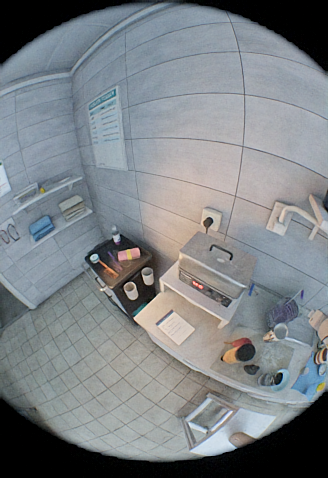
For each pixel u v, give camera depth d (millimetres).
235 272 424
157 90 455
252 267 430
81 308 1443
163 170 707
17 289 1095
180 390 750
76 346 1061
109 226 1595
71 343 1077
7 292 1404
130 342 1169
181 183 678
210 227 644
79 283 1728
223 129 413
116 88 542
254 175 431
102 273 868
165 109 500
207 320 579
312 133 195
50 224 1134
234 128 384
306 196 316
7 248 936
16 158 753
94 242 1882
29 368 635
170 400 667
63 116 910
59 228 1188
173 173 678
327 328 133
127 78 478
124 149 799
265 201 447
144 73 417
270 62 121
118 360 1005
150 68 384
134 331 1267
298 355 289
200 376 847
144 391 751
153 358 1036
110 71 486
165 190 771
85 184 1473
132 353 1075
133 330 1276
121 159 856
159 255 1162
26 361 693
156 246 1123
